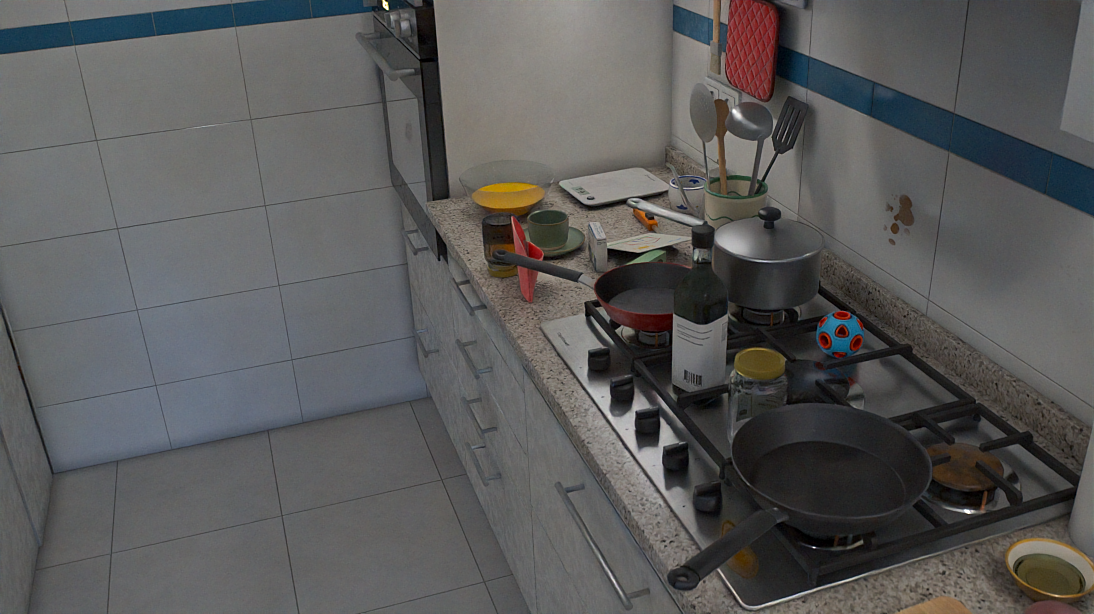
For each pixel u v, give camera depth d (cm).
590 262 200.0
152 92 262.6
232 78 267.7
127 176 269.4
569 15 225.9
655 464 138.4
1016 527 123.2
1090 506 117.2
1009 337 146.2
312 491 285.5
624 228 214.7
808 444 132.7
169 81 262.8
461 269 227.5
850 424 132.2
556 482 164.0
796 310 176.4
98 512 280.2
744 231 170.1
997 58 138.4
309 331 305.3
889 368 158.3
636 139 244.1
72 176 264.8
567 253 204.3
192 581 253.6
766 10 187.3
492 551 259.9
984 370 150.3
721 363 150.0
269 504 280.9
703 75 224.7
